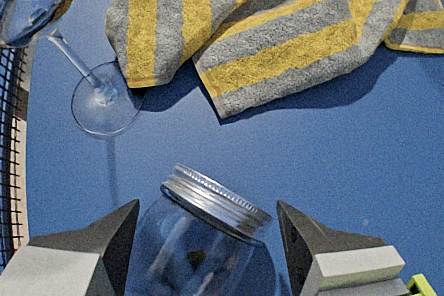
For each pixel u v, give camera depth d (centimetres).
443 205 20.4
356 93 23.2
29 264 8.2
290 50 21.1
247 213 13.9
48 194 20.7
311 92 23.1
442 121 22.5
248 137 22.0
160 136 22.1
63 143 21.9
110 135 22.1
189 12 21.6
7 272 7.6
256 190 20.9
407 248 19.5
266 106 22.7
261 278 19.2
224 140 22.0
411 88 23.4
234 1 22.2
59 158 21.6
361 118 22.5
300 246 11.4
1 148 21.9
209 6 21.5
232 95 22.0
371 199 20.7
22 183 96.8
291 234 12.6
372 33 22.0
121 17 21.1
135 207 14.5
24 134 102.4
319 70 21.3
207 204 13.6
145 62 21.2
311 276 9.8
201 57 22.3
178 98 22.9
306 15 20.7
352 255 9.6
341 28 20.8
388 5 22.6
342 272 8.8
